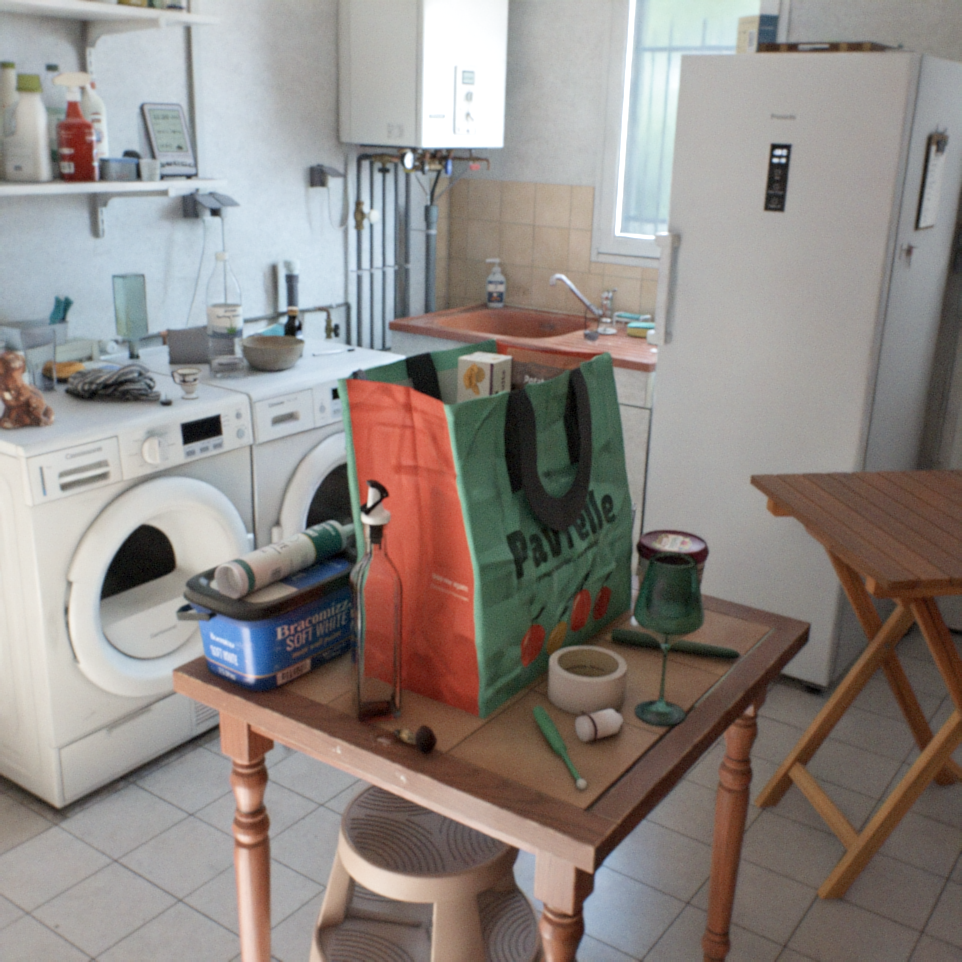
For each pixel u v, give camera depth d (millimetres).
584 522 1601
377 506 1353
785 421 2919
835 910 2228
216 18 2812
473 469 1389
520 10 3860
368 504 1354
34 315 2895
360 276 3830
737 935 2150
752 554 3066
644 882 2293
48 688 2350
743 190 2838
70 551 2324
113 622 2461
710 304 2963
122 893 2213
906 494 2356
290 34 3416
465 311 4023
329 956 1748
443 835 1725
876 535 2110
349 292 3874
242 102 3316
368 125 3584
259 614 1430
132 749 2578
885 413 2959
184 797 2530
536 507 1486
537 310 4073
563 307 4034
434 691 1479
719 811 1820
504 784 1298
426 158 3715
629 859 2363
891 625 2466
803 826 2494
